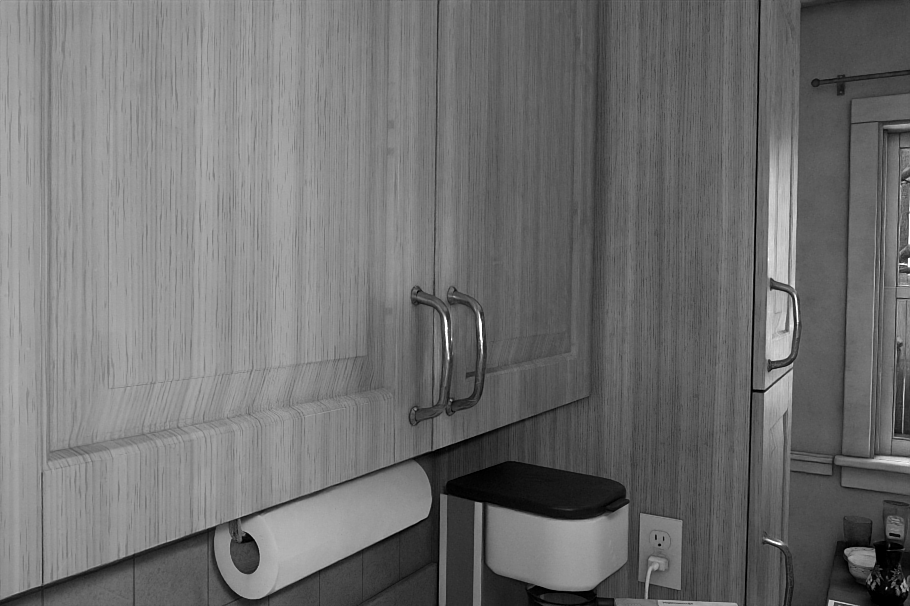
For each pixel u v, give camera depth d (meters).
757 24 1.088
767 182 1.085
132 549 0.478
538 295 1.033
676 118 1.152
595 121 1.213
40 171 0.420
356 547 0.818
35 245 0.418
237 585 0.737
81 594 0.780
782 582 1.385
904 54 2.206
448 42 0.805
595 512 1.006
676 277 1.156
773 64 1.096
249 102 0.558
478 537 1.076
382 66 0.713
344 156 0.658
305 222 0.616
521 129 0.973
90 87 0.449
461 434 0.851
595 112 1.212
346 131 0.659
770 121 1.082
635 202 1.189
